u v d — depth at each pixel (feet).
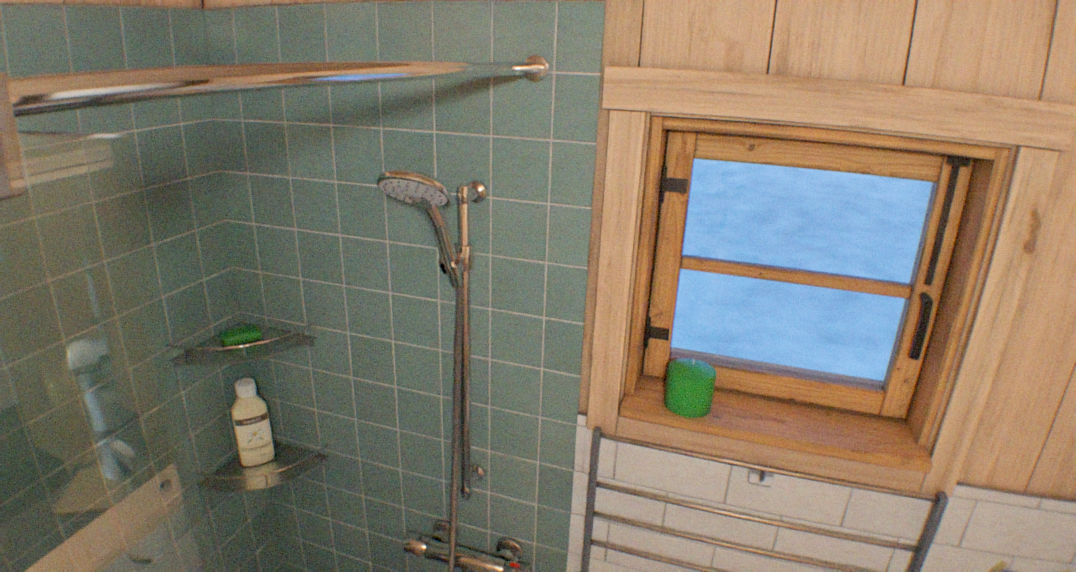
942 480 3.043
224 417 4.248
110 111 3.084
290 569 5.110
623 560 3.907
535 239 3.361
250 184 3.868
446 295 3.668
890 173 2.917
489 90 3.167
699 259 3.386
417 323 3.805
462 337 3.469
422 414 4.036
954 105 2.495
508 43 3.055
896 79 2.583
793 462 3.280
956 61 2.478
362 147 3.517
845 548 3.376
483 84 3.167
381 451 4.269
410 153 3.432
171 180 3.551
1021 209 2.530
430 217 2.864
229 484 4.089
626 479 3.691
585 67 2.975
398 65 1.787
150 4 3.224
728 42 2.760
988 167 2.614
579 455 3.743
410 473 4.251
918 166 2.864
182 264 3.724
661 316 3.547
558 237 3.314
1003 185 2.570
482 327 3.661
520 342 3.611
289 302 4.087
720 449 3.396
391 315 3.857
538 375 3.647
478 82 3.172
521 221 3.353
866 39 2.571
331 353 4.115
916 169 2.871
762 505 3.456
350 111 3.465
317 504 4.688
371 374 4.063
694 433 3.415
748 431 3.190
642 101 2.921
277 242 3.951
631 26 2.872
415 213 3.549
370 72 1.644
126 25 3.079
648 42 2.870
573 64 2.989
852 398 3.344
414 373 3.943
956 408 2.904
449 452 4.070
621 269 3.232
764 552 3.437
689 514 3.632
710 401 3.318
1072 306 2.618
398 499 4.375
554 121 3.112
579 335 3.471
